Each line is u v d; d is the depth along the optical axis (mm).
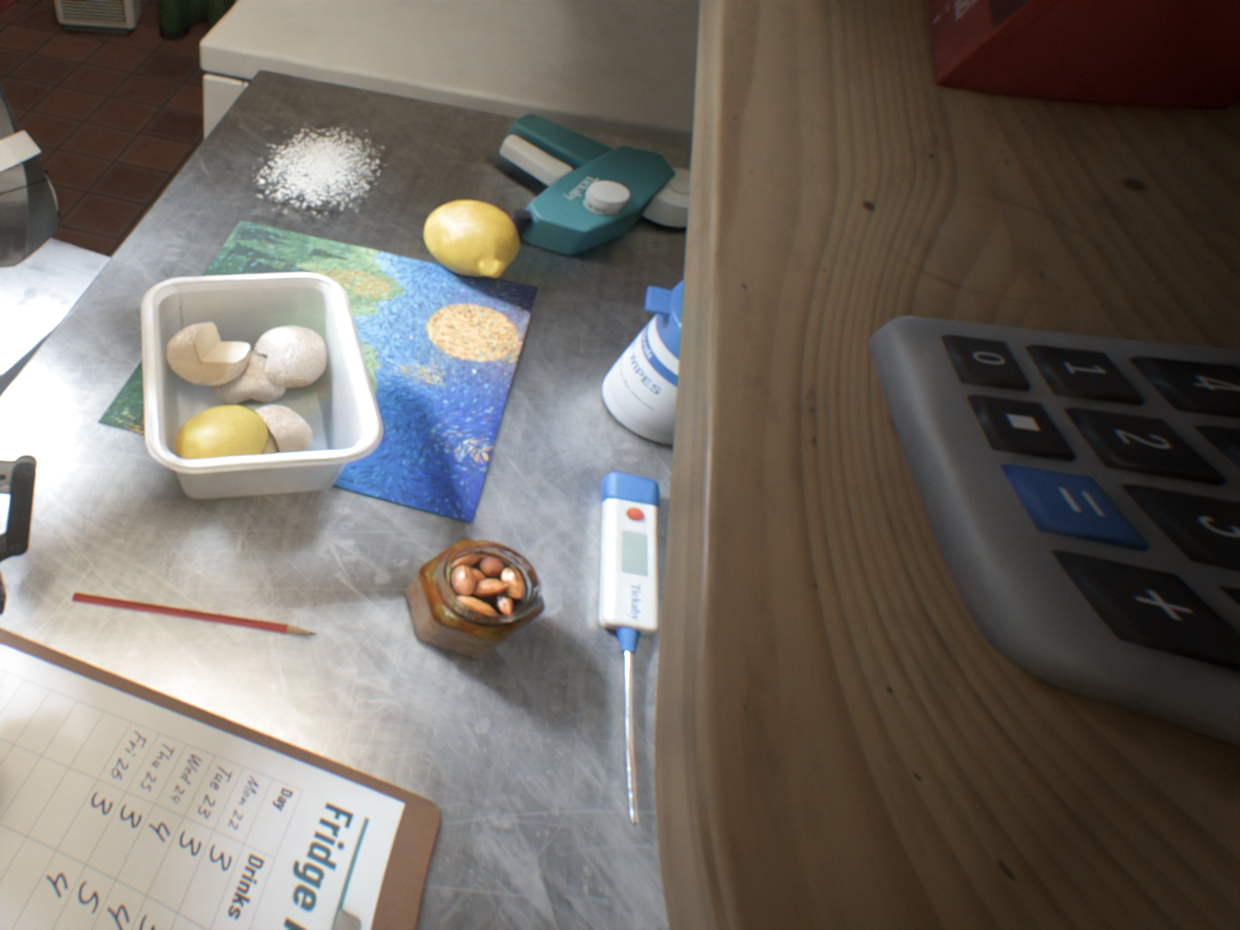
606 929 454
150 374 559
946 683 165
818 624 170
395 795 478
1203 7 293
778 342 224
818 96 315
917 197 274
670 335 587
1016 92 321
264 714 506
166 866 450
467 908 452
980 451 189
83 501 598
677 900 150
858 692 162
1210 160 293
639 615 547
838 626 170
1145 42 301
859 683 163
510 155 892
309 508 605
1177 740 165
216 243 795
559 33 1179
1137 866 152
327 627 546
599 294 779
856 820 149
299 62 1088
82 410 652
